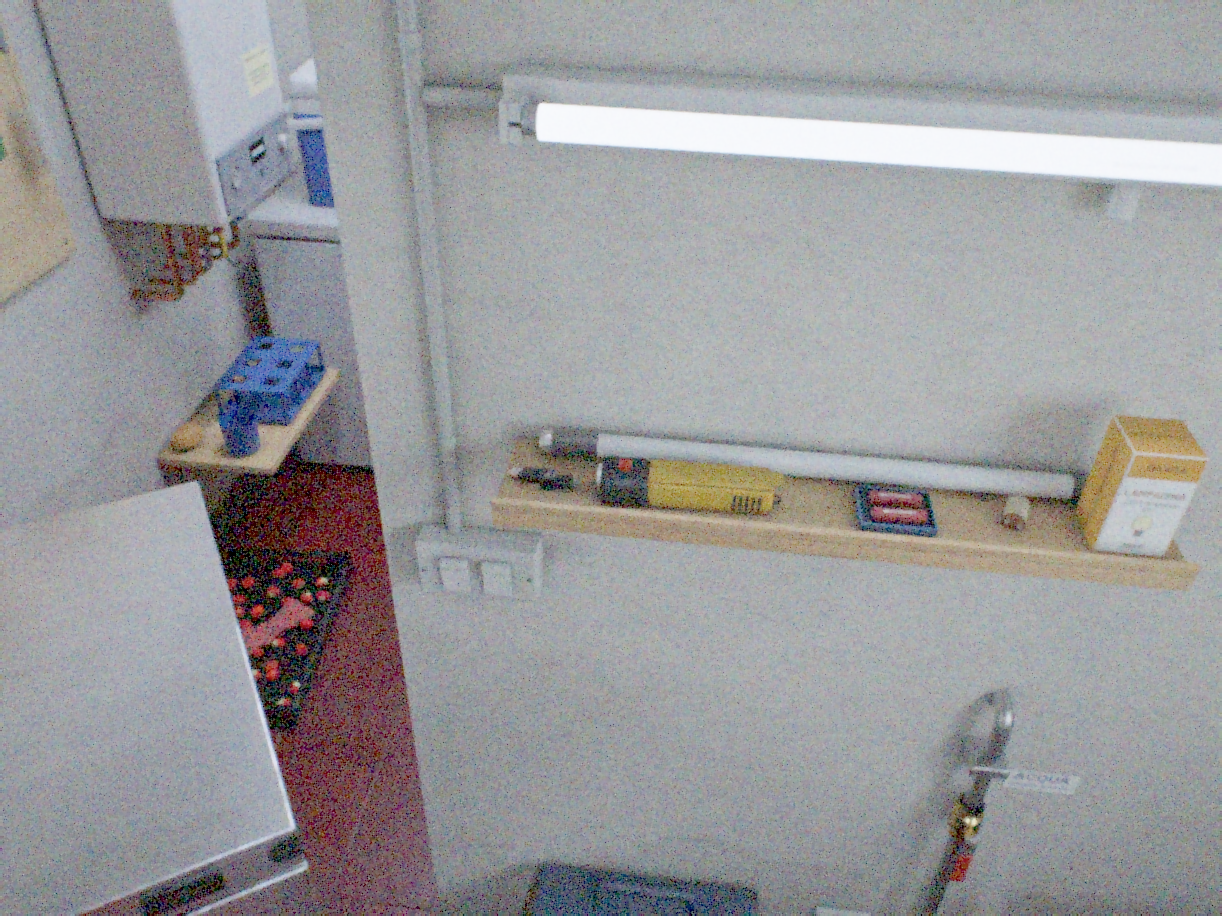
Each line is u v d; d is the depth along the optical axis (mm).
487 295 928
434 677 1264
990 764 1170
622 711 1260
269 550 2659
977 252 847
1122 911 1390
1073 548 895
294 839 970
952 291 871
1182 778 1212
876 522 915
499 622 1190
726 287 894
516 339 952
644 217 864
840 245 858
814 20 754
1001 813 1293
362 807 2084
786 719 1233
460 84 814
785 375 941
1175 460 821
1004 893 1398
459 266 913
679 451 968
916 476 950
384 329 963
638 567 1110
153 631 1168
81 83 1912
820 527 909
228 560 2648
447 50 799
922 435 963
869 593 1093
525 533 1093
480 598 1169
